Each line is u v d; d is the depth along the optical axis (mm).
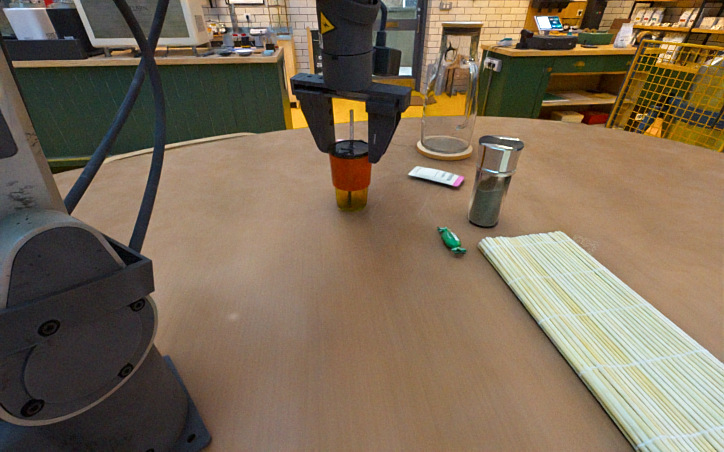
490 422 232
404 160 624
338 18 313
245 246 401
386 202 491
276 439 223
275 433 226
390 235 420
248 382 256
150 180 224
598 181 549
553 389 252
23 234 113
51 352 128
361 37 329
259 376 260
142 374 185
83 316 133
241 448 218
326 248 398
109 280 139
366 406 241
